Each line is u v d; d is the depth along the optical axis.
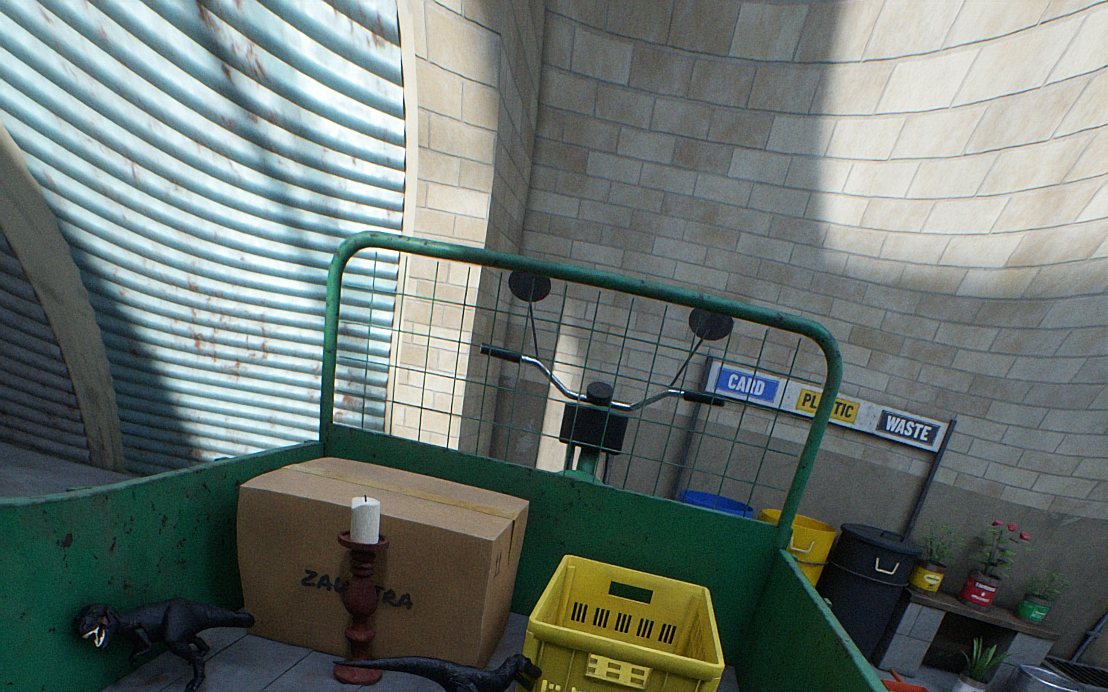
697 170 2.570
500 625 1.170
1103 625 3.114
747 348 2.855
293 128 2.751
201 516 0.946
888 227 2.561
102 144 2.951
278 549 0.961
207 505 0.953
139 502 0.806
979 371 2.729
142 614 0.805
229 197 2.899
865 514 3.104
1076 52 2.414
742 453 3.073
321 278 2.983
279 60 2.695
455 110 2.161
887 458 2.966
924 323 2.681
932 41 2.406
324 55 2.654
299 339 3.138
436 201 2.281
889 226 2.560
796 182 2.541
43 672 0.721
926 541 3.109
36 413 3.569
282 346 3.167
